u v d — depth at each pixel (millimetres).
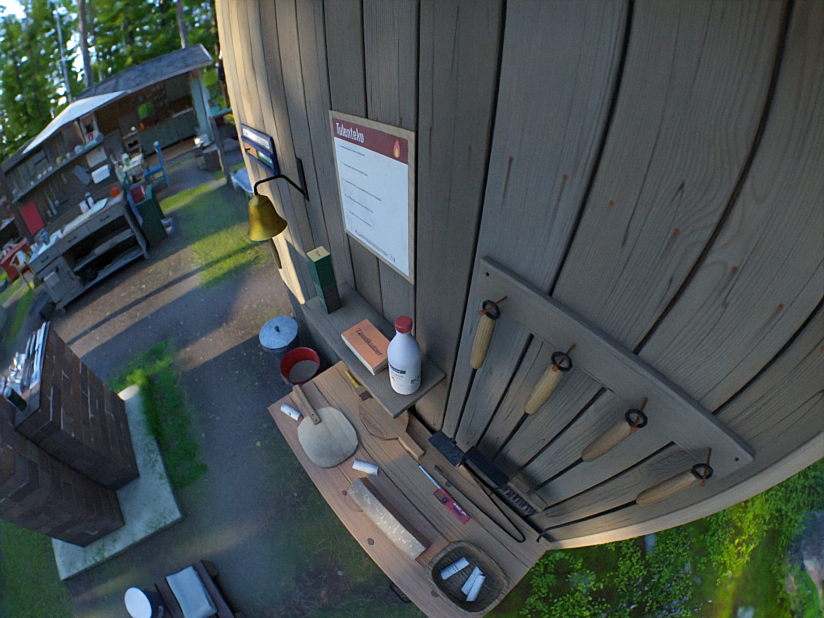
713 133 166
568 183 306
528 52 255
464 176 417
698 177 196
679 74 162
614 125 235
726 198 182
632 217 267
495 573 676
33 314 2036
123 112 5550
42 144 3168
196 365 2072
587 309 364
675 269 252
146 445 1502
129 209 2667
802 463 148
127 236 2734
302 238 1170
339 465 945
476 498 873
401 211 568
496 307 416
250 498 1449
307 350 1976
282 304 2557
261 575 1135
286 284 1968
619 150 245
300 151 804
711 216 201
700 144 181
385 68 414
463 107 356
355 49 435
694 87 158
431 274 601
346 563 1250
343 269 966
